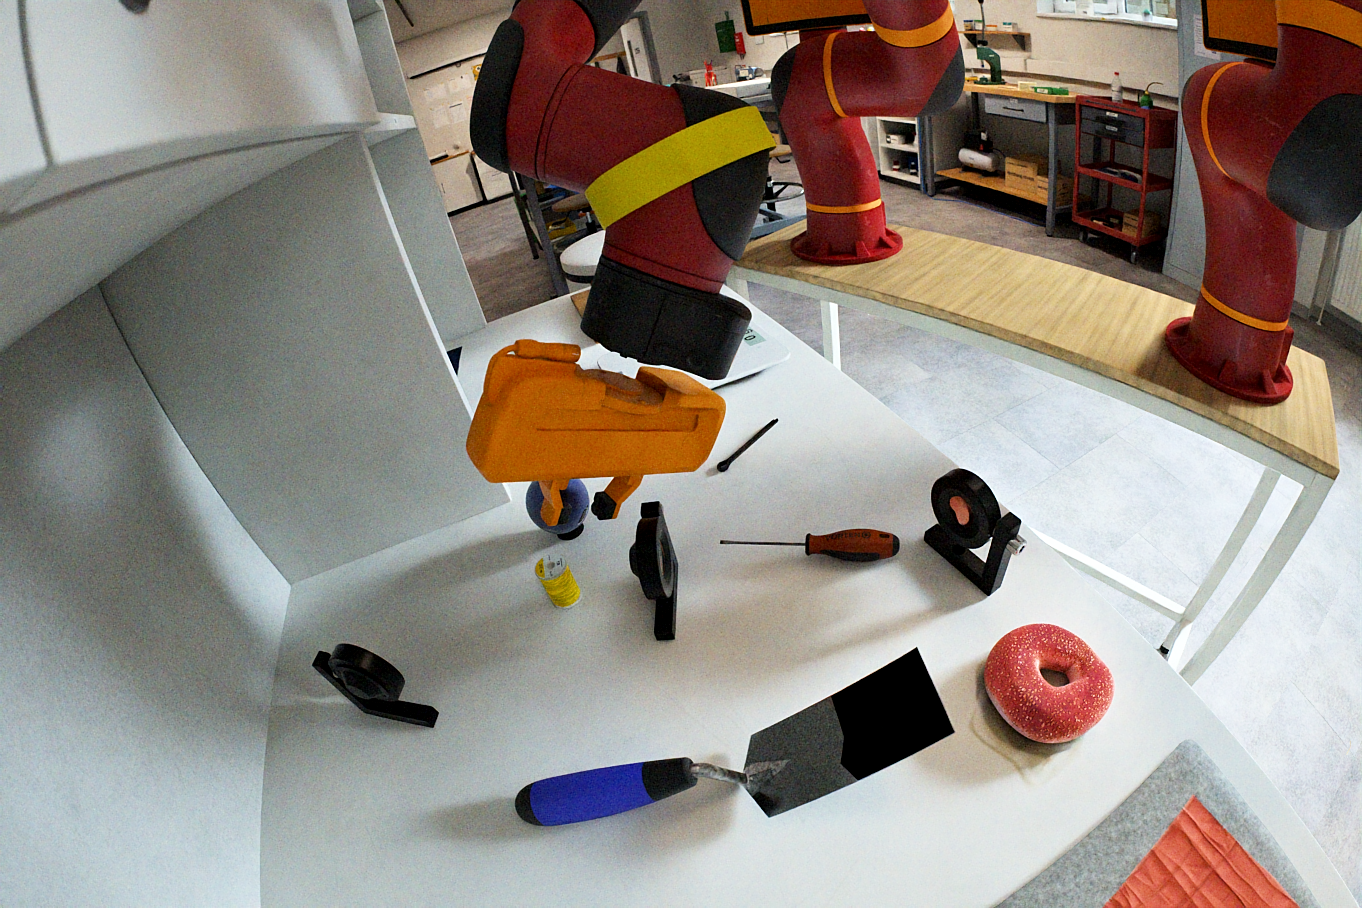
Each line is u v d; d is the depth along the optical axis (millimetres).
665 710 369
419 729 379
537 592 479
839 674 365
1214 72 301
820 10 705
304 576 538
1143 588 909
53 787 131
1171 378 510
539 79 289
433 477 538
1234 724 690
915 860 249
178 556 356
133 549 299
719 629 416
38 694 153
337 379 452
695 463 464
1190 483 1217
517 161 319
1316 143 193
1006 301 716
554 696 391
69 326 263
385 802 327
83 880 112
